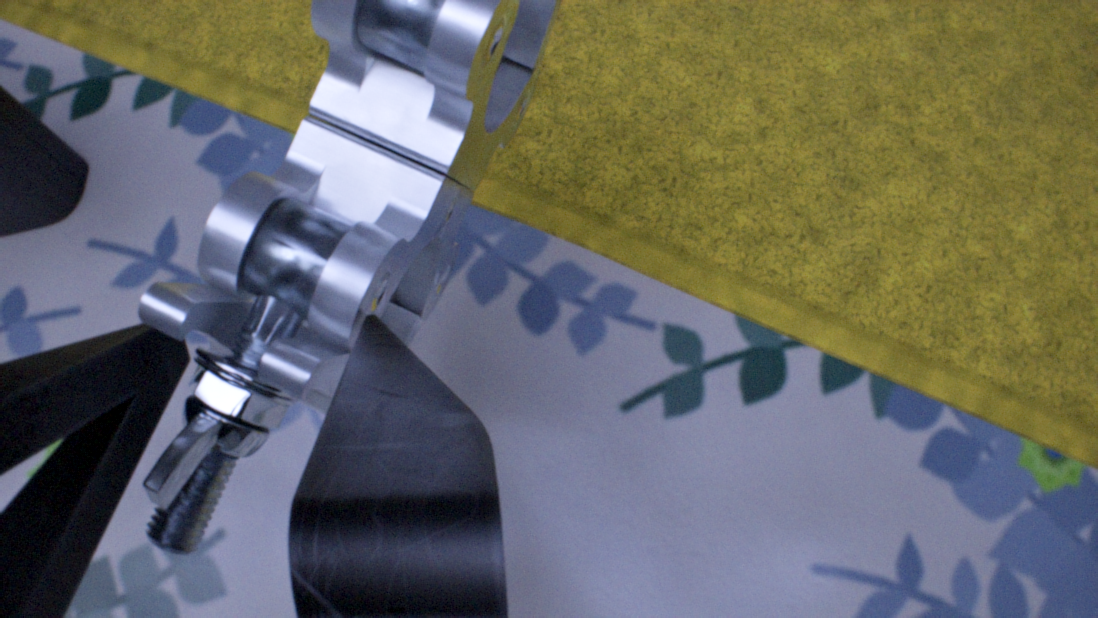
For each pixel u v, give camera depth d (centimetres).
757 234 28.2
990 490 25.9
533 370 27.3
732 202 28.6
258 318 14.1
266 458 26.6
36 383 10.5
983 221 28.3
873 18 30.9
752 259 28.0
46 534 11.1
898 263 27.9
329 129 15.7
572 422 26.8
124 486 12.7
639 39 30.7
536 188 28.9
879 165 29.0
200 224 29.1
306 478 7.9
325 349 13.9
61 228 29.2
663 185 28.8
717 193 28.7
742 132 29.4
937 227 28.2
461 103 15.2
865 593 25.0
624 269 28.3
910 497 25.9
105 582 25.4
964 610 24.8
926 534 25.5
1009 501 25.7
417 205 15.7
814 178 28.9
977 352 26.9
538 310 28.0
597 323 27.8
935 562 25.2
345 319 13.8
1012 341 27.0
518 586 25.3
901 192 28.7
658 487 26.1
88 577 25.4
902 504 25.8
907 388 26.9
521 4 18.9
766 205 28.6
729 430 26.6
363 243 13.9
